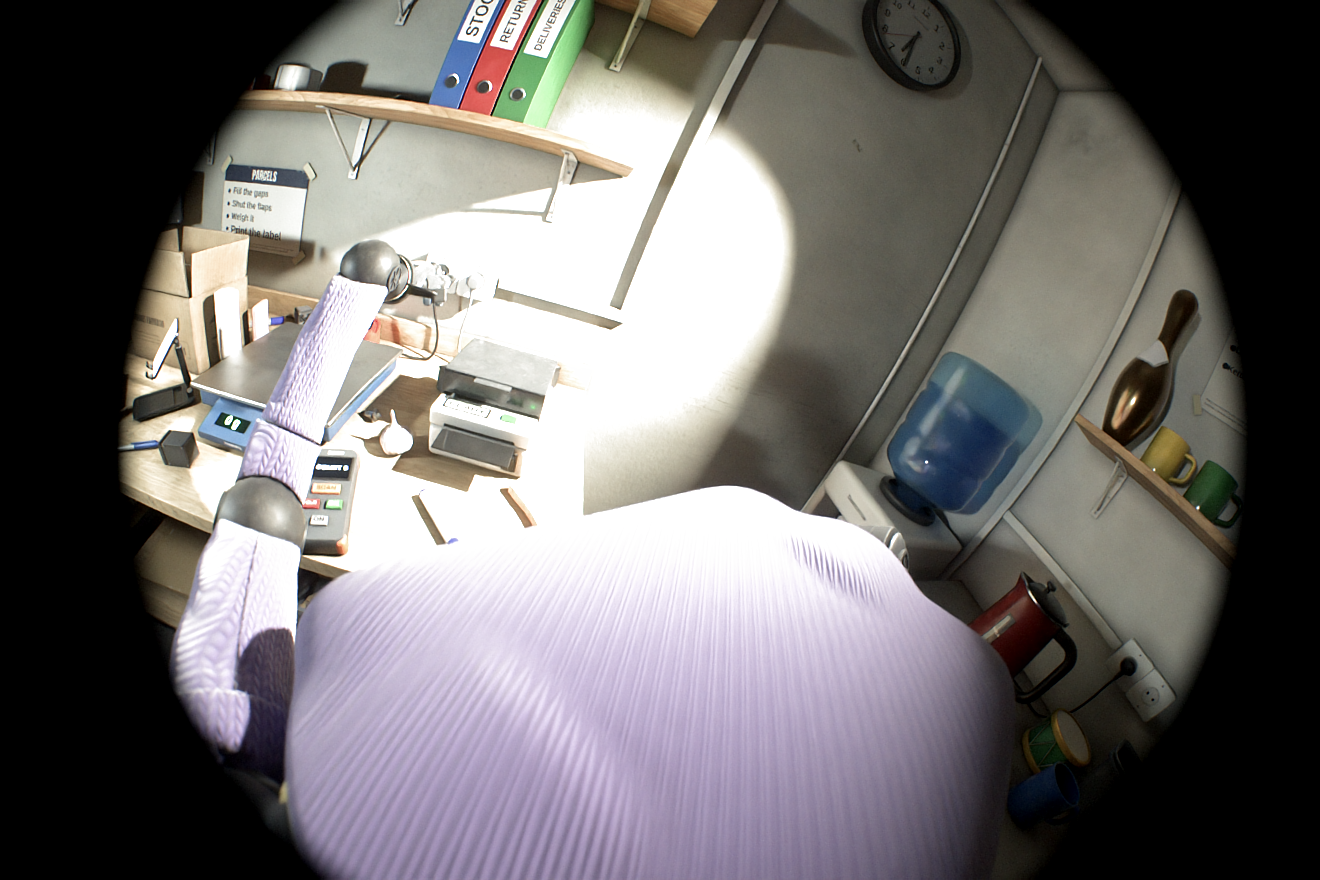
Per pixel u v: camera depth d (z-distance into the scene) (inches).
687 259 33.02
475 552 7.30
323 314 10.53
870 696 6.23
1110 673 16.56
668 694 5.56
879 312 39.31
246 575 5.63
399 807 2.45
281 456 9.17
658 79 23.23
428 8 14.80
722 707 5.54
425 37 16.37
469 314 31.52
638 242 31.35
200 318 13.53
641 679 5.70
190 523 9.78
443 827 2.48
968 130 27.54
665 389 40.06
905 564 14.15
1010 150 28.82
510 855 2.52
